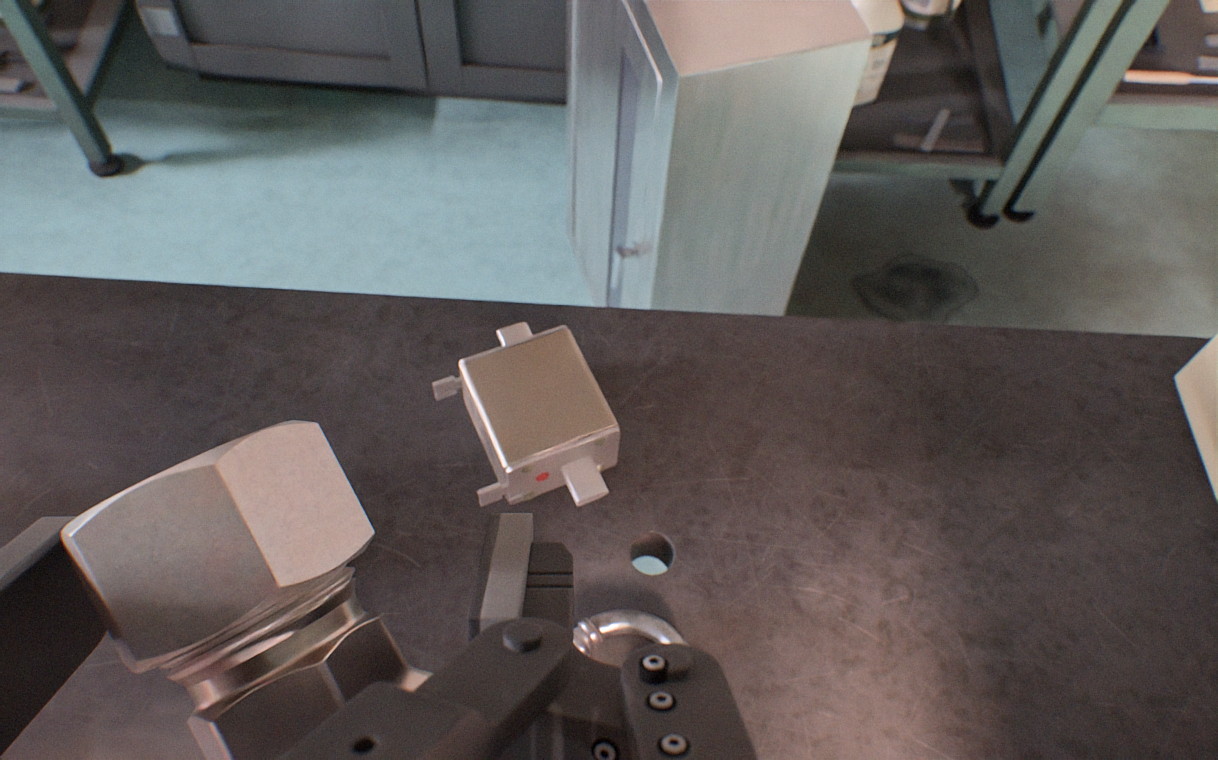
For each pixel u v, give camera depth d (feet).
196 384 1.344
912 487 1.307
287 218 5.088
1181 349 1.436
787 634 1.201
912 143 4.948
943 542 1.270
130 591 0.471
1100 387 1.398
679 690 0.393
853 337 1.425
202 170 5.224
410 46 4.991
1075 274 5.103
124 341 1.374
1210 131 5.644
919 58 5.273
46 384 1.335
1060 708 1.172
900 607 1.224
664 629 1.151
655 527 1.264
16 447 1.288
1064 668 1.196
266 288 1.428
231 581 0.472
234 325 1.394
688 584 1.227
